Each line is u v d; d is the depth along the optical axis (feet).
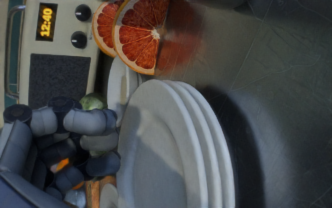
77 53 1.695
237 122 0.640
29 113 0.397
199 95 0.687
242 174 0.612
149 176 0.835
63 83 1.747
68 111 0.425
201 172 0.546
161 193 0.757
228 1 0.604
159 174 0.773
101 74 1.881
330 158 0.407
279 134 0.521
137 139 0.932
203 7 0.785
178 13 0.922
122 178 1.005
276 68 0.535
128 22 0.964
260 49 0.578
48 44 1.607
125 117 0.979
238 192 0.619
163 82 0.721
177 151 0.686
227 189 0.565
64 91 1.774
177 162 0.684
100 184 1.820
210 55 0.749
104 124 0.436
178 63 0.911
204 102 0.666
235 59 0.654
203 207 0.530
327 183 0.406
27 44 1.569
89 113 0.429
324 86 0.428
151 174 0.823
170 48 0.967
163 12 0.988
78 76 1.760
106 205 1.485
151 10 0.970
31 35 1.548
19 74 1.855
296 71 0.488
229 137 0.664
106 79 1.749
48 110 0.414
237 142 0.636
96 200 1.841
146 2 0.952
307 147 0.456
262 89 0.571
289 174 0.489
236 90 0.648
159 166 0.775
